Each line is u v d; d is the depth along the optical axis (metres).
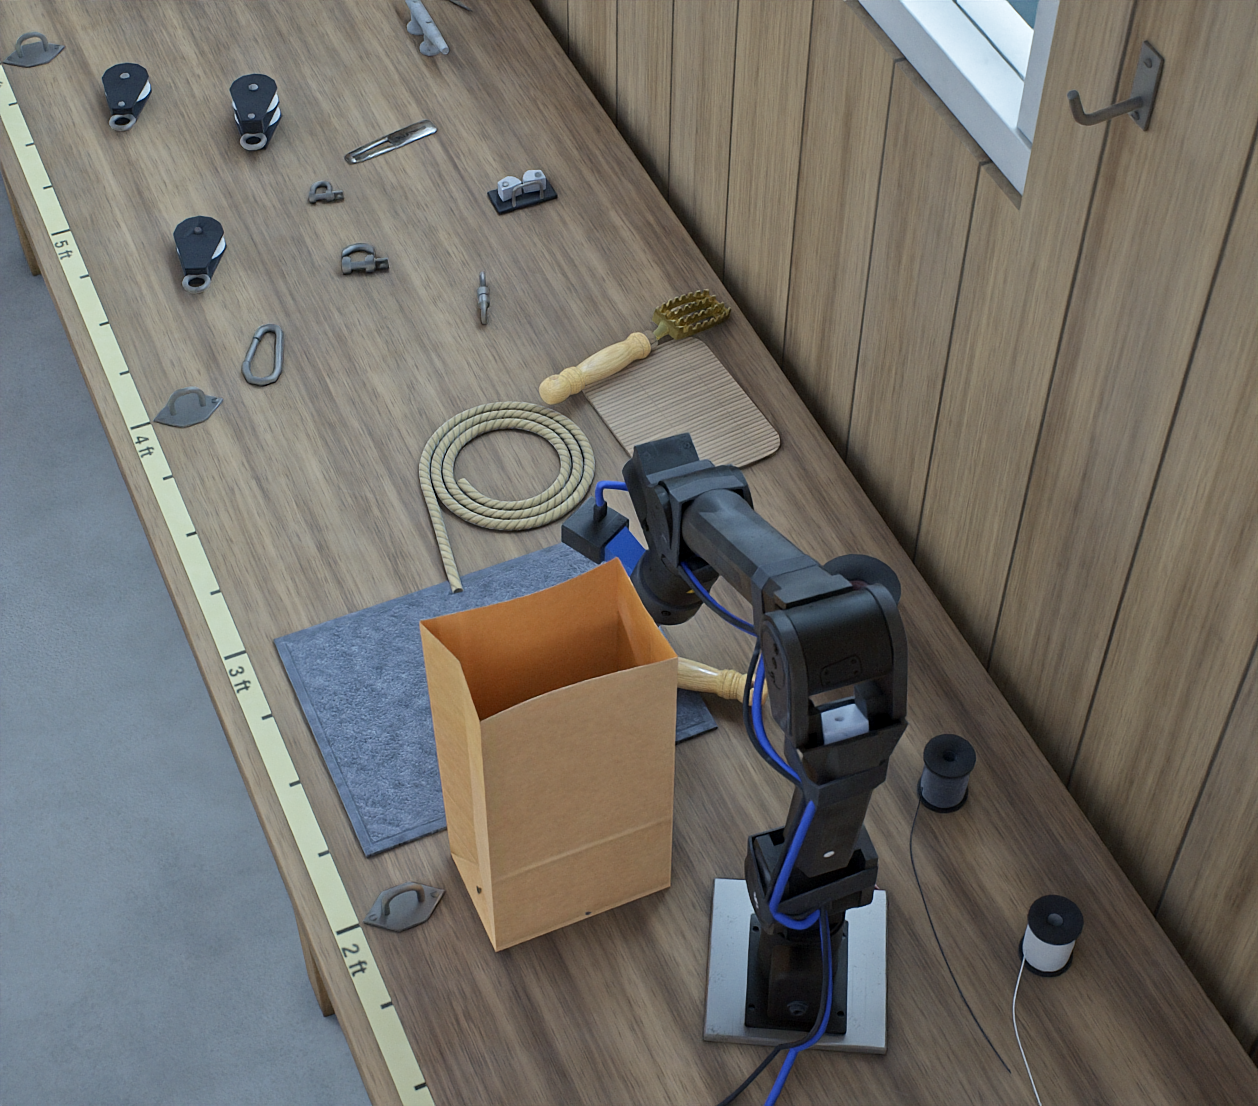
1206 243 1.450
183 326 2.226
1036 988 1.752
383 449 2.120
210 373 2.184
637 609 1.625
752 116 2.110
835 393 2.135
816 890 1.603
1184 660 1.655
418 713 1.915
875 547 2.045
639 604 1.608
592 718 1.587
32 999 2.624
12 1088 2.550
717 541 1.583
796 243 2.107
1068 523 1.762
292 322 2.231
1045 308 1.685
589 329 2.227
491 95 2.466
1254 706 1.581
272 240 2.309
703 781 1.876
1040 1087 1.697
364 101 2.458
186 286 2.243
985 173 1.706
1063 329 1.669
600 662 1.714
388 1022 1.727
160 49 2.515
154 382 2.175
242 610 1.992
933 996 1.747
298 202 2.348
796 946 1.674
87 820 2.787
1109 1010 1.740
